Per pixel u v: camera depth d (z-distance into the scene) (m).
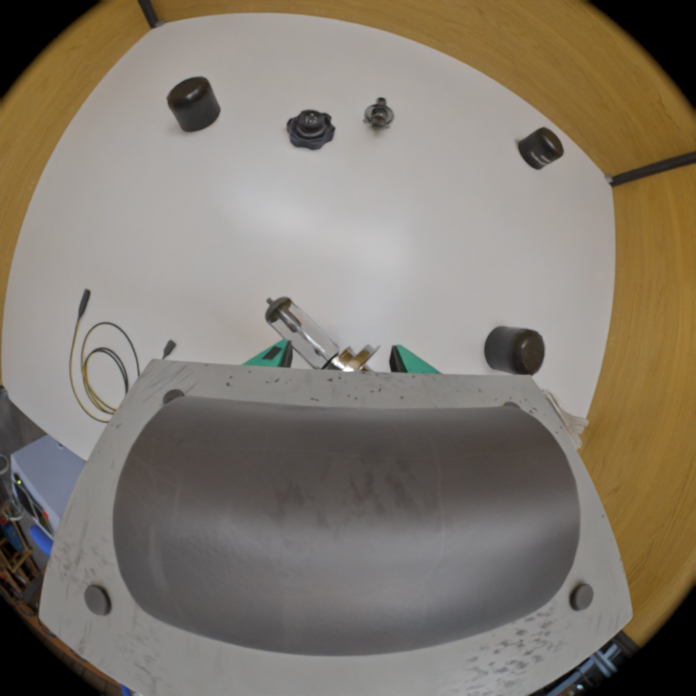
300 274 0.312
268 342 0.316
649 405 0.263
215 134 0.272
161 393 0.060
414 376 0.073
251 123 0.277
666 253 0.240
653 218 0.261
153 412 0.055
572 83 0.199
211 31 0.223
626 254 0.356
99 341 0.281
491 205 0.335
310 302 0.317
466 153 0.321
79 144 0.222
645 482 0.217
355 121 0.296
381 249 0.321
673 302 0.231
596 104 0.204
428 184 0.319
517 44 0.187
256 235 0.300
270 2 0.199
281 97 0.276
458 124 0.314
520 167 0.335
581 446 0.401
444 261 0.334
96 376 0.285
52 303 0.257
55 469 0.747
